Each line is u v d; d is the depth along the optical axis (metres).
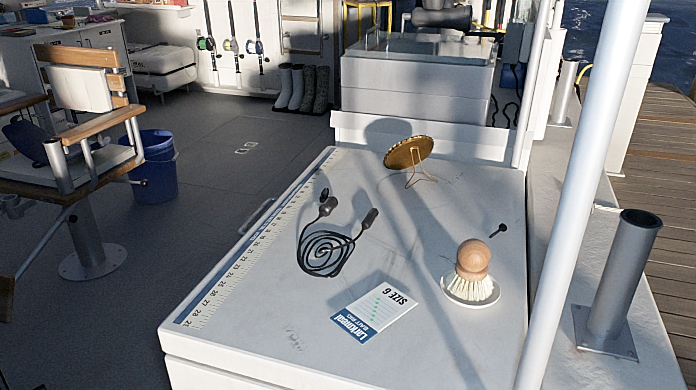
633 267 0.700
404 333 0.710
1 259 2.268
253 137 3.681
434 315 0.744
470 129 1.277
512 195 1.097
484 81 1.226
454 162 1.260
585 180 0.363
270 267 0.854
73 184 1.727
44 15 3.476
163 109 4.298
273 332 0.712
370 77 1.318
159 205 2.733
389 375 0.641
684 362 1.903
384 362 0.661
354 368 0.652
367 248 0.907
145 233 2.471
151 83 4.283
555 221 0.396
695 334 2.038
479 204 1.059
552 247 0.404
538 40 1.091
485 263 0.742
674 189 3.246
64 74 2.005
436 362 0.661
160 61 4.160
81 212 2.076
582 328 0.793
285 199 1.076
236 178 3.046
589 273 0.934
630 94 3.166
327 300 0.775
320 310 0.754
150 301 2.004
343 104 1.381
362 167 1.232
